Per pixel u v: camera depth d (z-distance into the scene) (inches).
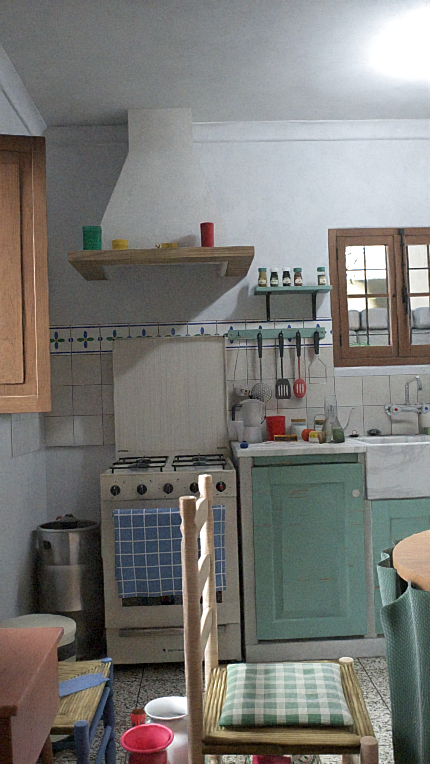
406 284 139.20
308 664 65.87
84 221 138.04
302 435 128.70
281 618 114.65
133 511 108.94
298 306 138.89
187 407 134.45
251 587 115.10
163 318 138.06
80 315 137.56
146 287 138.09
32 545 123.67
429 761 54.09
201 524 62.19
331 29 102.51
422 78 119.82
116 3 93.47
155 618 111.14
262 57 110.75
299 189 139.49
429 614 53.98
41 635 63.67
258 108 130.91
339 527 115.13
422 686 54.58
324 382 138.06
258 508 114.62
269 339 138.14
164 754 65.45
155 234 122.62
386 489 115.39
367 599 115.65
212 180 138.96
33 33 100.37
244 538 115.24
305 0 94.39
